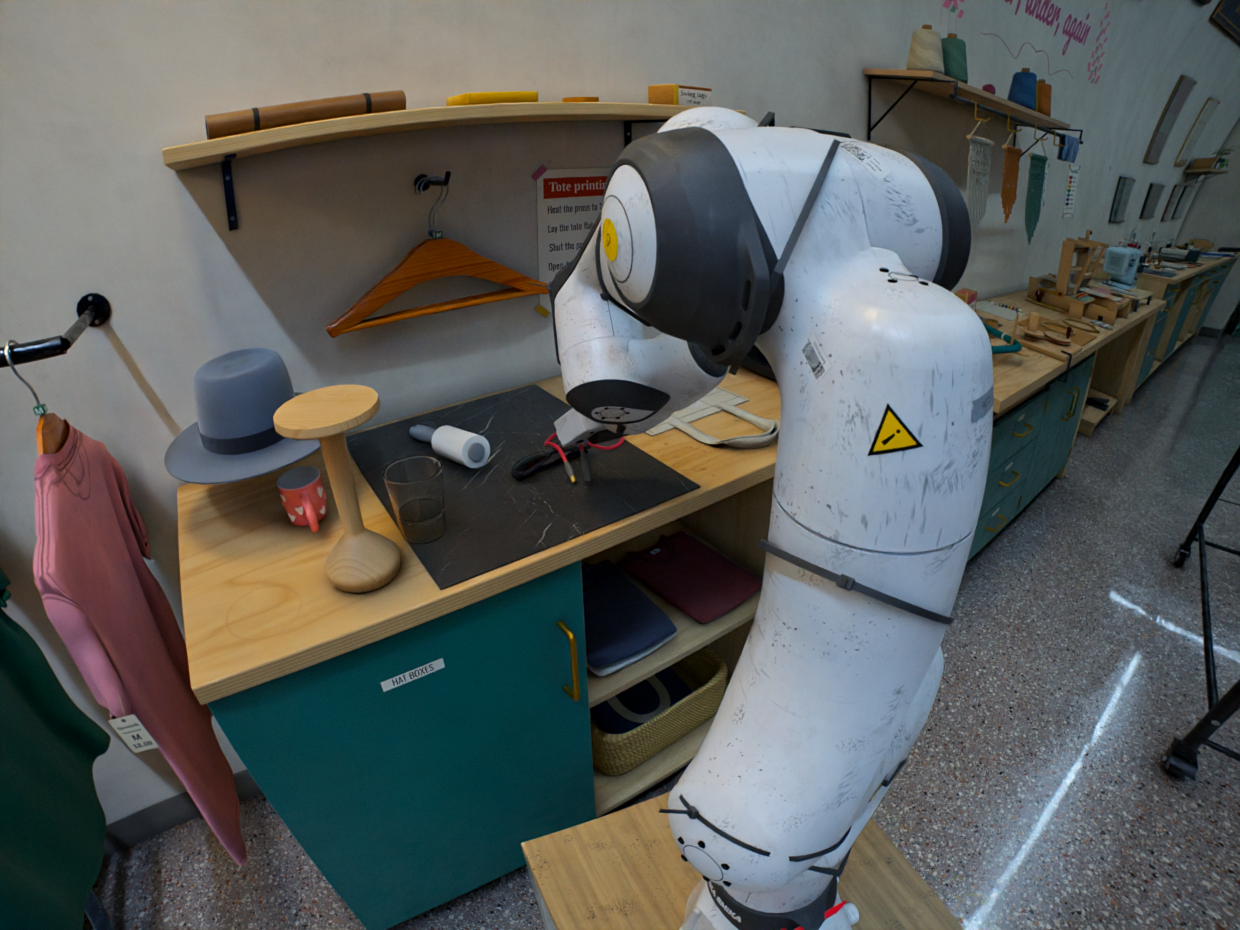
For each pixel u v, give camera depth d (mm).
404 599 748
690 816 322
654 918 564
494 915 1109
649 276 283
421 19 911
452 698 851
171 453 828
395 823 885
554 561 839
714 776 330
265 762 703
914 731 381
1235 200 4832
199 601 724
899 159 299
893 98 1676
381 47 898
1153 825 1153
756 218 258
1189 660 1567
